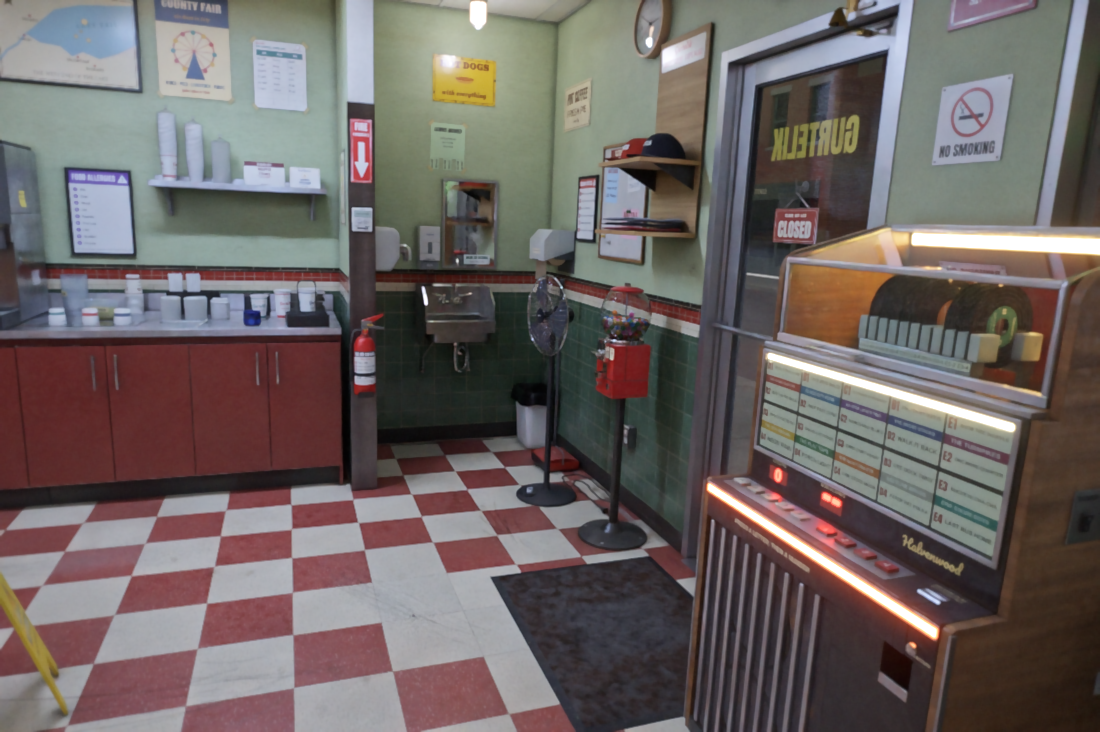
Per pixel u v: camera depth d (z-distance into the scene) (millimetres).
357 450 3830
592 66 4058
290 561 3055
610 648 2506
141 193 3968
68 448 3442
